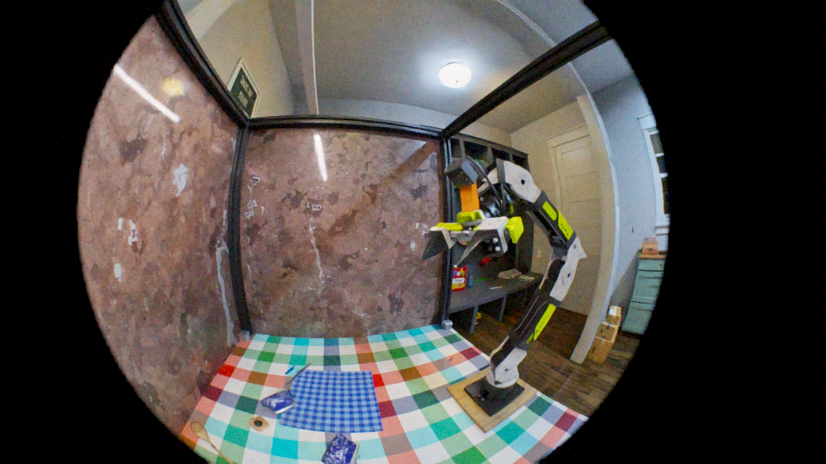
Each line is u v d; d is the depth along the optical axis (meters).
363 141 0.736
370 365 0.503
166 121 0.193
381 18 0.953
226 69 0.587
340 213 0.704
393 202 0.751
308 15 0.218
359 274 0.709
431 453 0.130
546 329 1.231
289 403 0.274
